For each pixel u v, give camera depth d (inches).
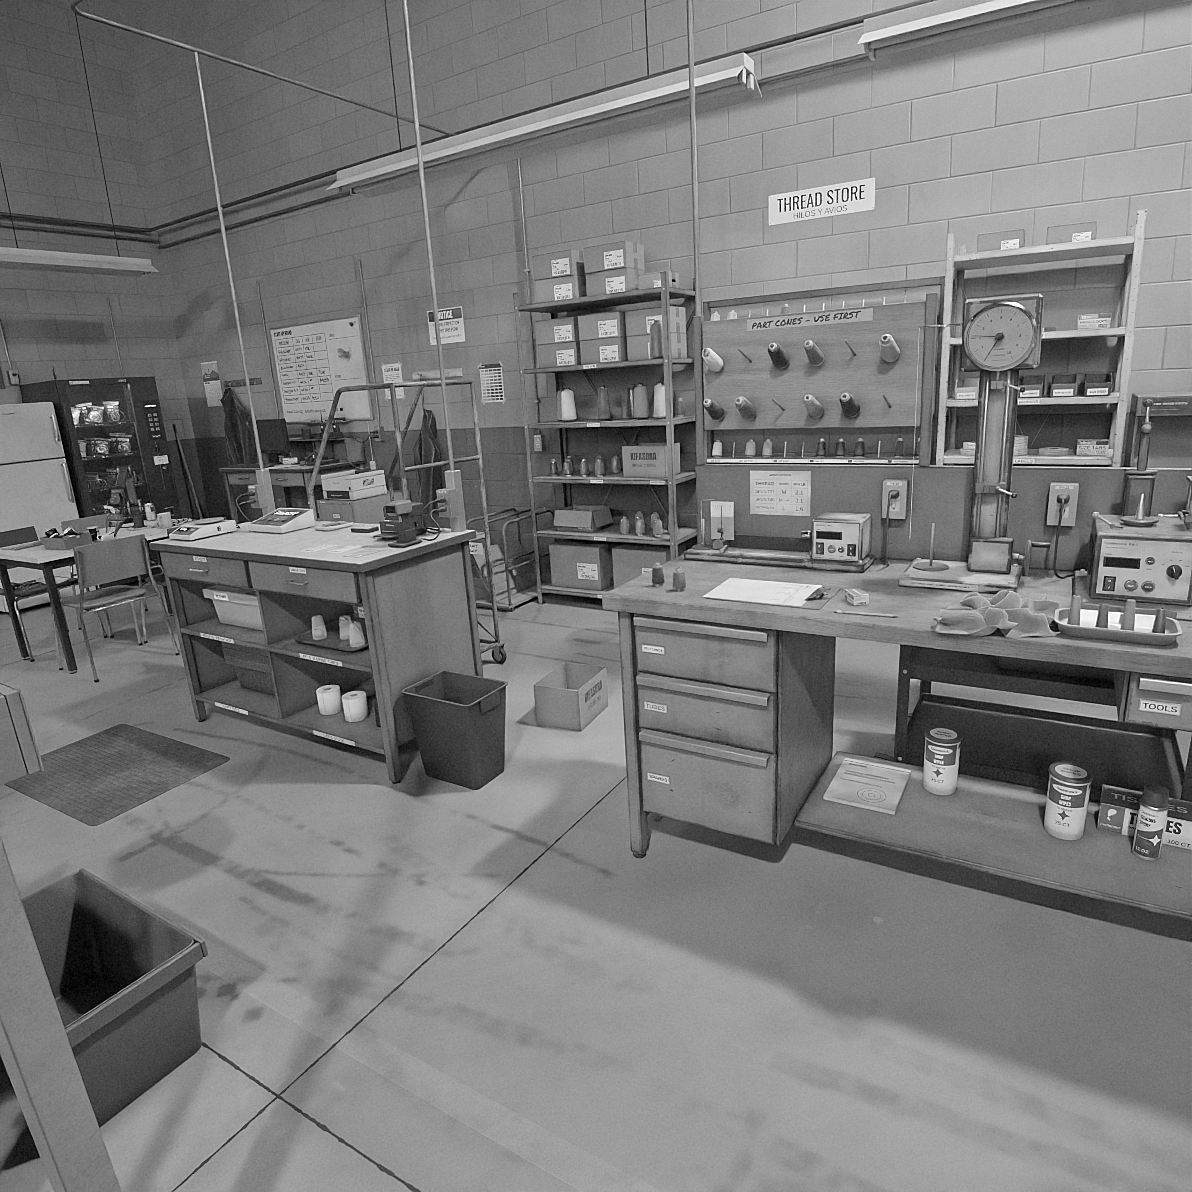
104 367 279.49
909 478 92.05
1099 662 62.77
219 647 149.65
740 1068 66.32
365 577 110.26
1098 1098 60.77
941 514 91.19
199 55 254.28
